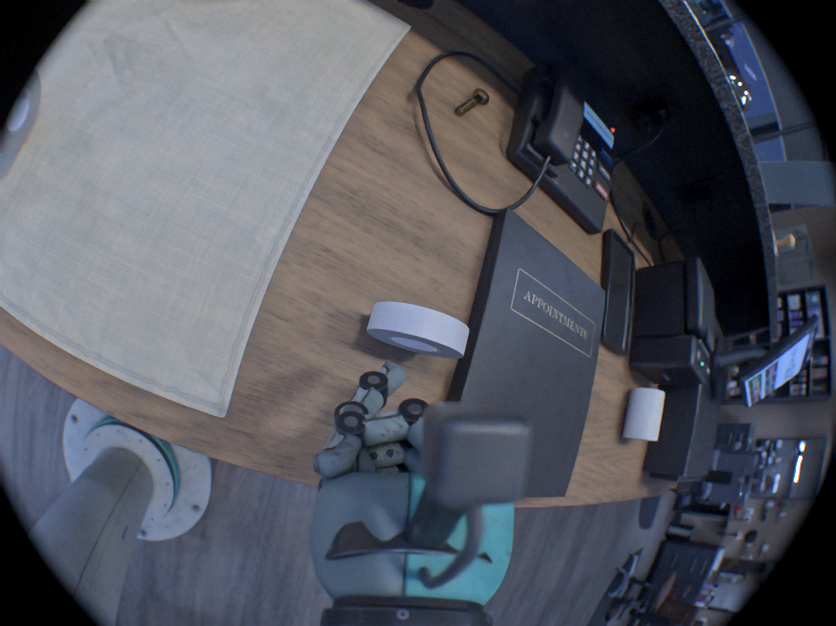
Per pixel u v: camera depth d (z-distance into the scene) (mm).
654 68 359
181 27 192
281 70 246
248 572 778
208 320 209
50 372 138
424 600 75
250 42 230
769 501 1766
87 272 162
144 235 187
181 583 649
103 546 246
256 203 232
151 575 601
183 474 711
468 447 56
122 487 423
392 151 298
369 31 298
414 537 84
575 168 400
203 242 210
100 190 166
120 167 175
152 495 585
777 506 1595
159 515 582
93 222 164
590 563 1722
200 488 728
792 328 2167
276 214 240
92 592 151
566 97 337
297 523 893
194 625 616
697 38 177
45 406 528
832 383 1487
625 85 422
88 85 148
